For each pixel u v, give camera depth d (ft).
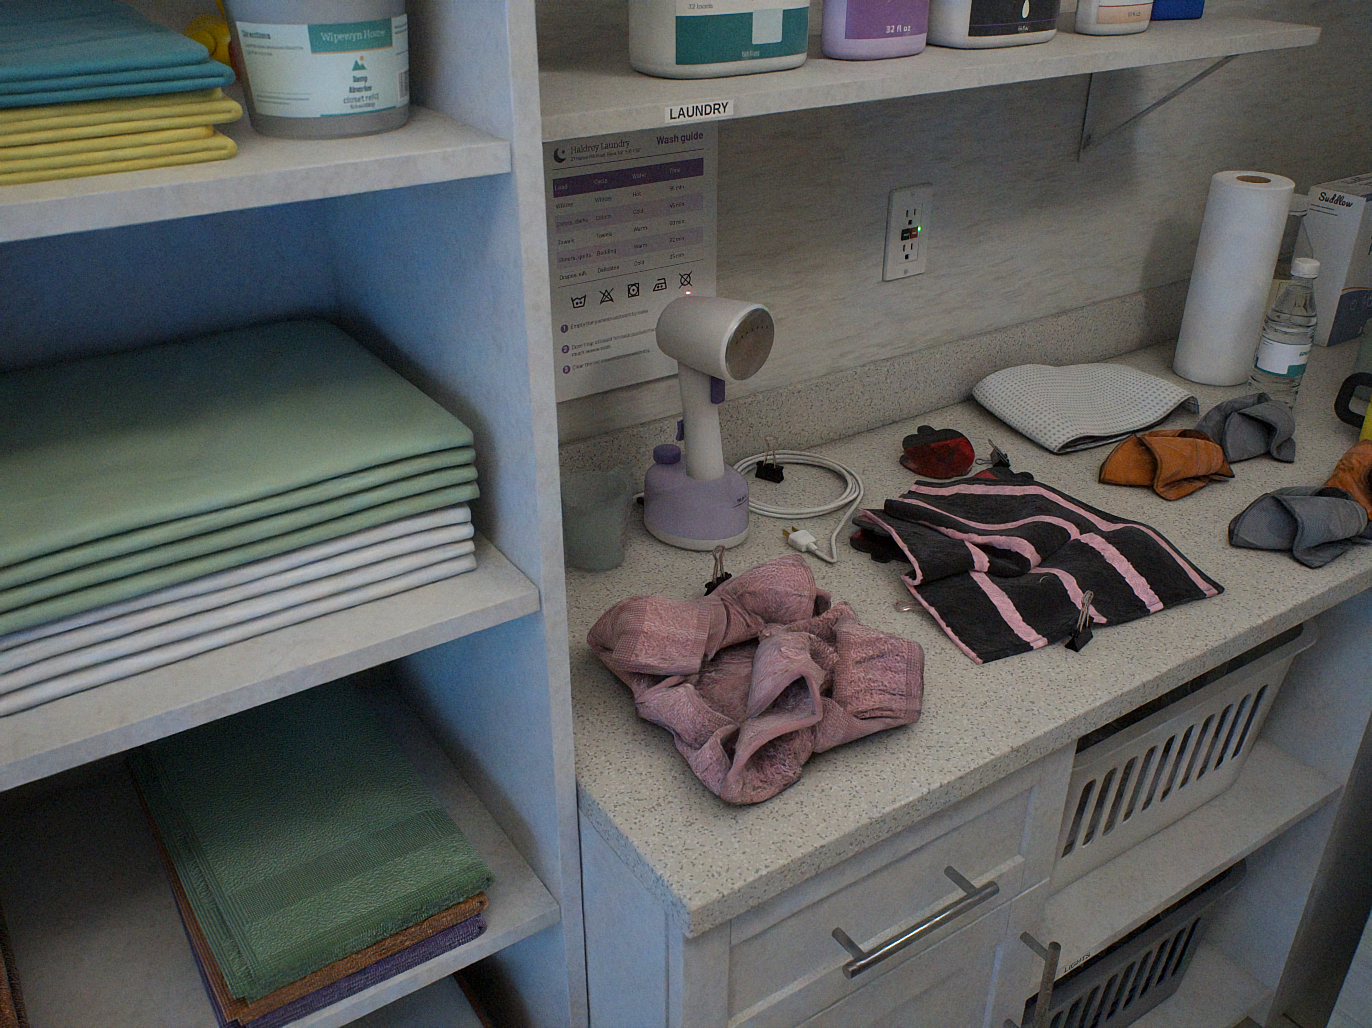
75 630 2.516
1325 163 6.451
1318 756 5.445
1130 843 4.974
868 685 3.392
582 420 4.434
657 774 3.289
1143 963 5.897
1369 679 5.140
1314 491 4.389
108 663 2.583
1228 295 5.488
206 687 2.586
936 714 3.524
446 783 3.885
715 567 4.015
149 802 3.532
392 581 2.884
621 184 4.094
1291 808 5.241
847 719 3.286
